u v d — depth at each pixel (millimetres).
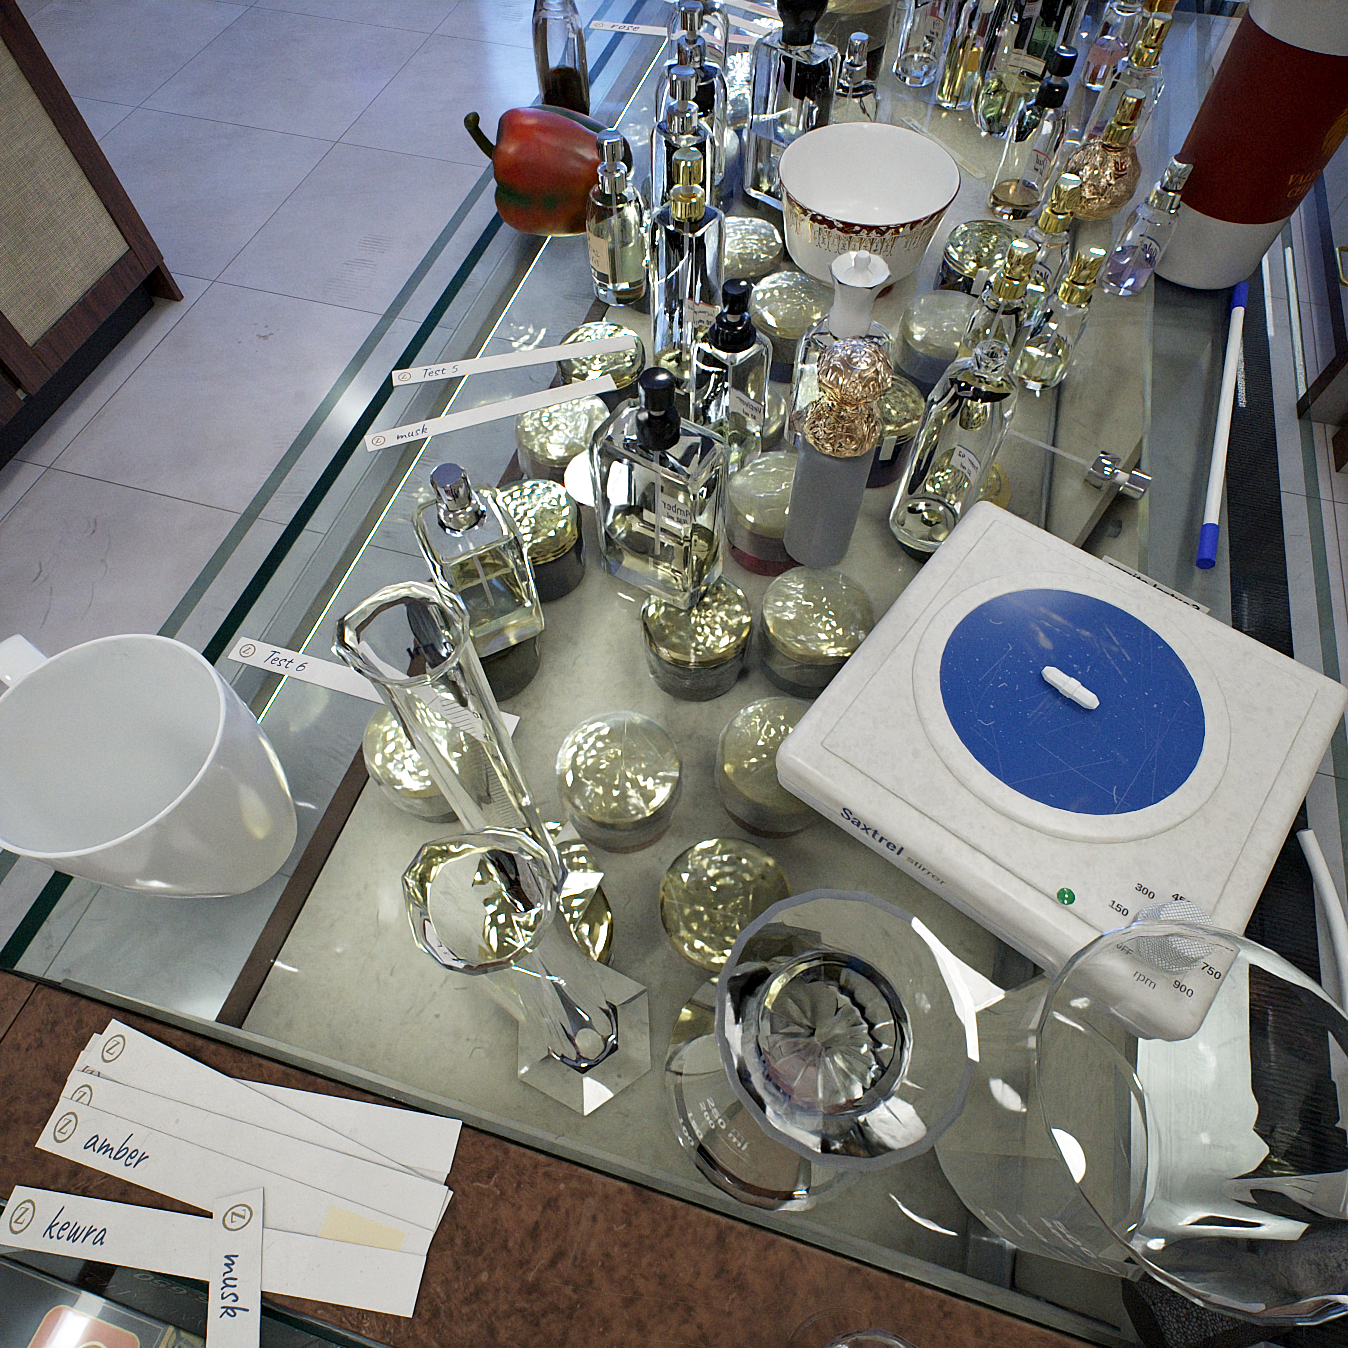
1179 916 290
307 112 2292
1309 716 351
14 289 1526
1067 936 307
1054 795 328
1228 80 470
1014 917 313
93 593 1502
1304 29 429
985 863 320
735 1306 286
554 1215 300
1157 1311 265
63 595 1500
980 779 331
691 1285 289
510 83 2364
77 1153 309
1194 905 292
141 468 1650
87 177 1606
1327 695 355
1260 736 343
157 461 1659
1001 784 329
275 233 2025
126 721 330
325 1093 319
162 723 340
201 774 272
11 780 292
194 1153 308
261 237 2017
